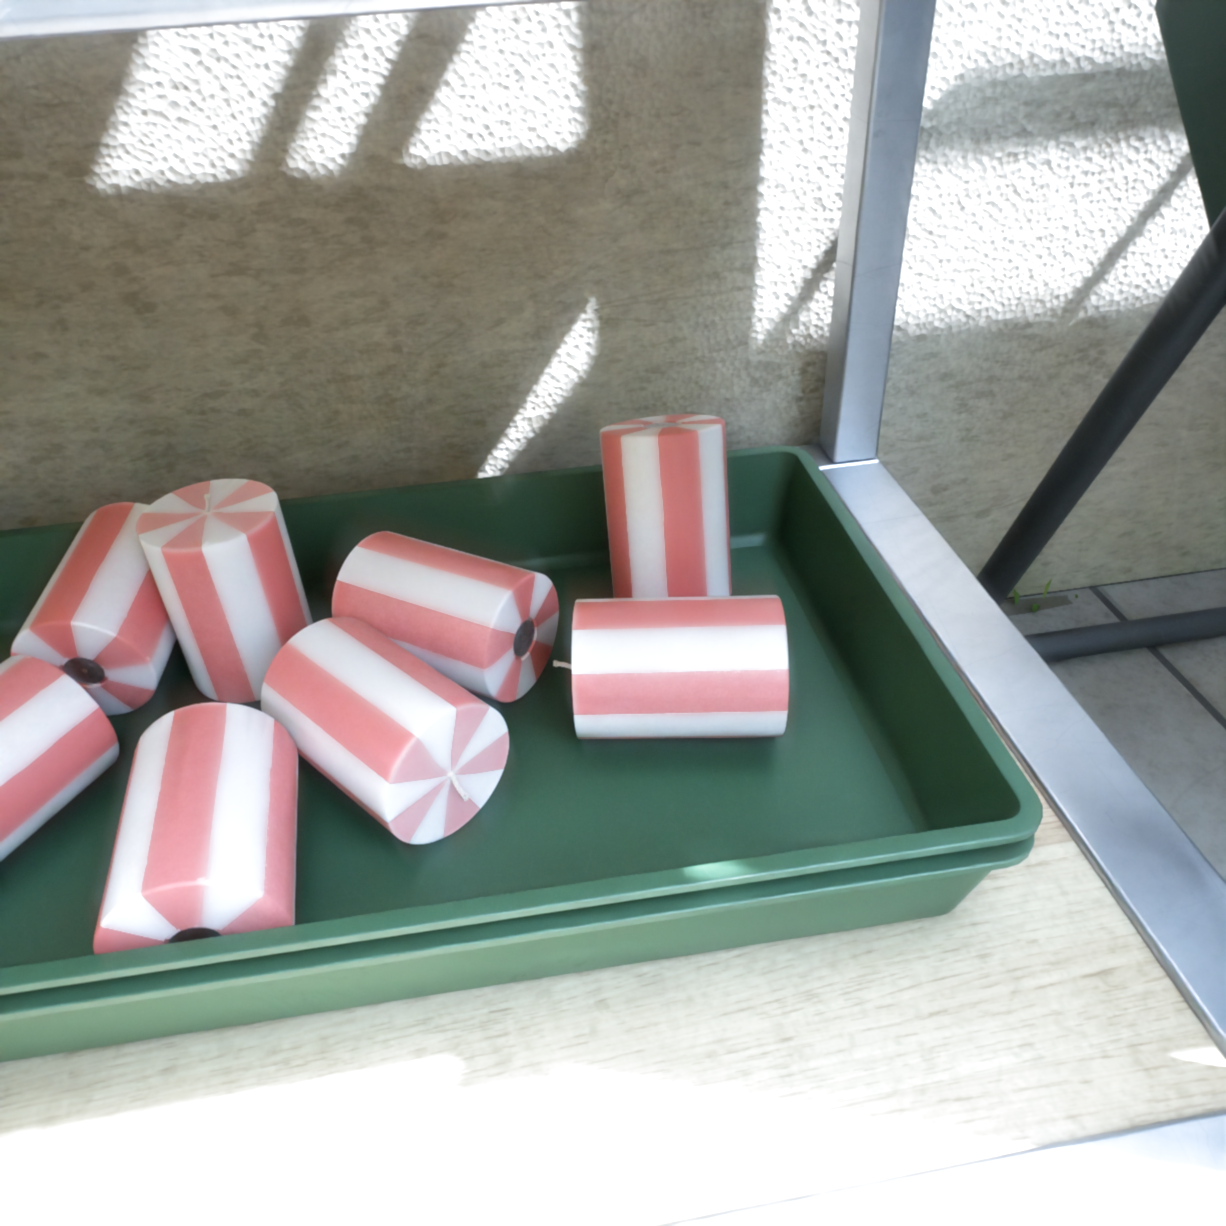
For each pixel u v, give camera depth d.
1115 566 0.939
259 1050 0.392
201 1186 0.352
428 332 0.700
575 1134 0.361
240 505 0.504
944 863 0.377
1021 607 0.926
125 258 0.639
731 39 0.622
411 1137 0.362
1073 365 0.801
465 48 0.601
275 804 0.403
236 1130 0.367
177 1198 0.349
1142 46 0.664
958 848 0.367
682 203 0.676
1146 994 0.395
